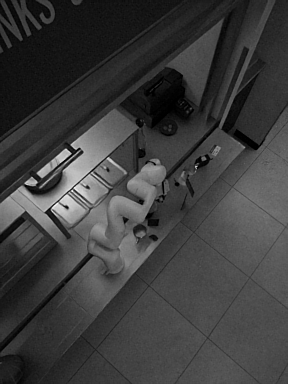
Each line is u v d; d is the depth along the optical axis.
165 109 1.990
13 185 0.852
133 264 1.731
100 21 0.591
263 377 2.354
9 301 1.548
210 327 2.452
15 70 0.510
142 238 1.746
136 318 2.423
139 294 2.492
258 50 2.283
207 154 1.966
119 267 1.700
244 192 2.933
